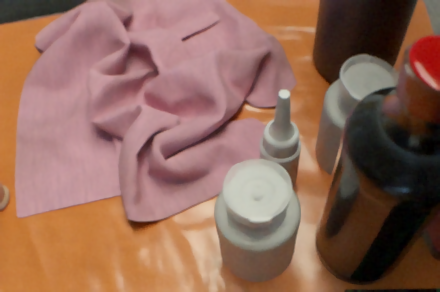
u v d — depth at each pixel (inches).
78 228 16.54
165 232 16.44
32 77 17.75
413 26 18.57
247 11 18.80
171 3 18.04
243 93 17.10
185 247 16.30
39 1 20.62
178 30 18.12
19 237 16.52
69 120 17.15
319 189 16.73
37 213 16.67
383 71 13.37
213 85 15.82
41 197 16.80
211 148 16.43
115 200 16.77
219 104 15.89
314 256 16.15
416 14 18.75
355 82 13.40
